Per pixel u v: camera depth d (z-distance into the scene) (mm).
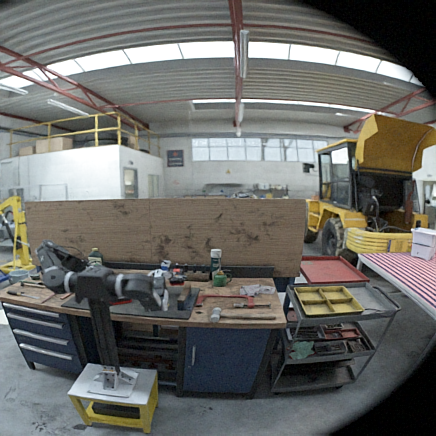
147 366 1673
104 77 4992
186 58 4516
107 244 2074
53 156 6718
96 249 1989
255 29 2659
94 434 1036
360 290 1439
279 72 4351
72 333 1498
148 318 1310
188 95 6665
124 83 5650
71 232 2127
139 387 1122
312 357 1217
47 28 2542
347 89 4626
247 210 1787
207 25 2218
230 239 1853
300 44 2877
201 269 1903
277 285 1863
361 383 1185
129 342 1943
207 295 1553
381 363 1337
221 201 1816
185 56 4460
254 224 1794
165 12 2391
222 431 1038
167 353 1792
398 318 1954
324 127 8528
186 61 4535
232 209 1810
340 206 3825
